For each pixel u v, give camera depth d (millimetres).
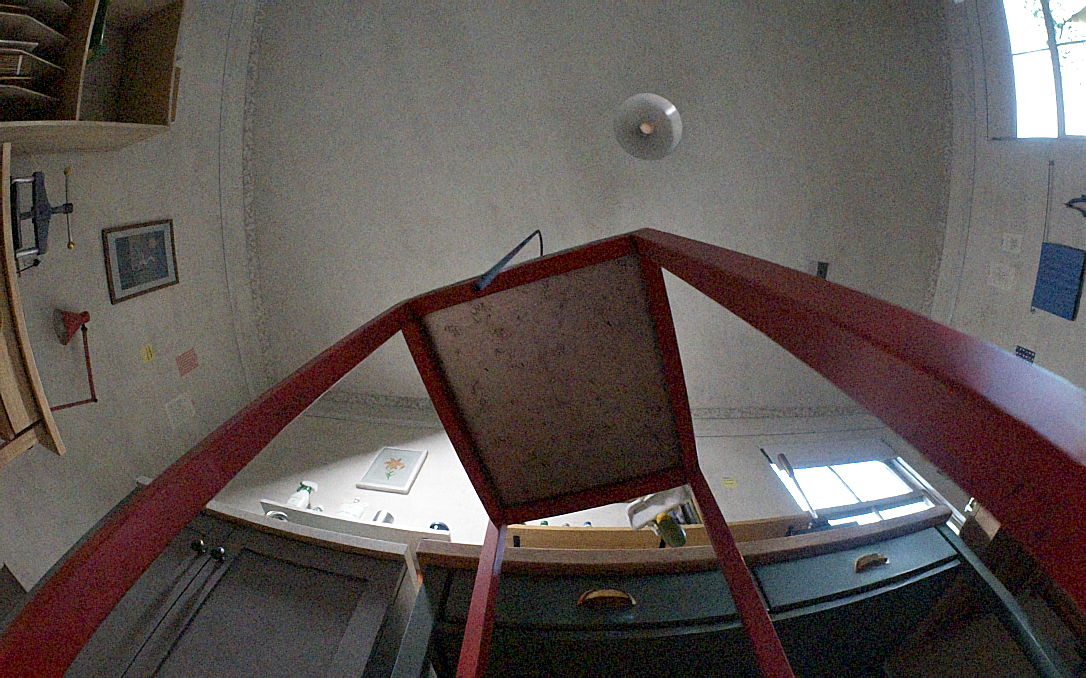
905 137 1873
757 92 1848
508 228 2103
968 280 1836
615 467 656
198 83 1339
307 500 1383
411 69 1807
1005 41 1078
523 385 606
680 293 2222
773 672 287
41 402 496
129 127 770
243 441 213
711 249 280
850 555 668
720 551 463
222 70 1480
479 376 601
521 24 1742
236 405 2005
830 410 2458
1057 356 1142
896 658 742
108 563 92
